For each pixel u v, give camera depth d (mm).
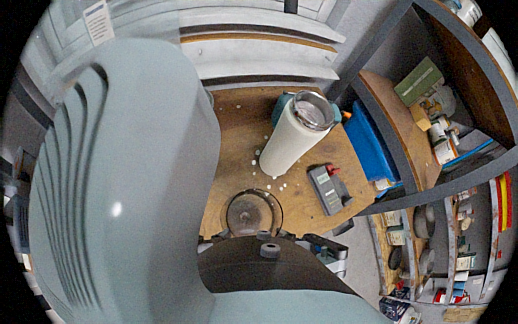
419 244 752
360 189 392
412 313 571
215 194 302
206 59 269
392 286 916
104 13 55
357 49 362
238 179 326
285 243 56
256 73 290
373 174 472
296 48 305
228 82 397
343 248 89
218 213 290
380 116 344
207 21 193
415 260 686
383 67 458
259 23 228
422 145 333
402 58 398
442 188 191
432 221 752
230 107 391
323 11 262
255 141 369
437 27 132
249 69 289
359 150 516
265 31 273
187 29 210
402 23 227
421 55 362
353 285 990
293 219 319
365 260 1110
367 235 1216
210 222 279
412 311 598
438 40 198
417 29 228
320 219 332
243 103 406
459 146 532
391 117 312
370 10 212
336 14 256
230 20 206
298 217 323
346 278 1011
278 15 235
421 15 135
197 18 179
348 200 335
